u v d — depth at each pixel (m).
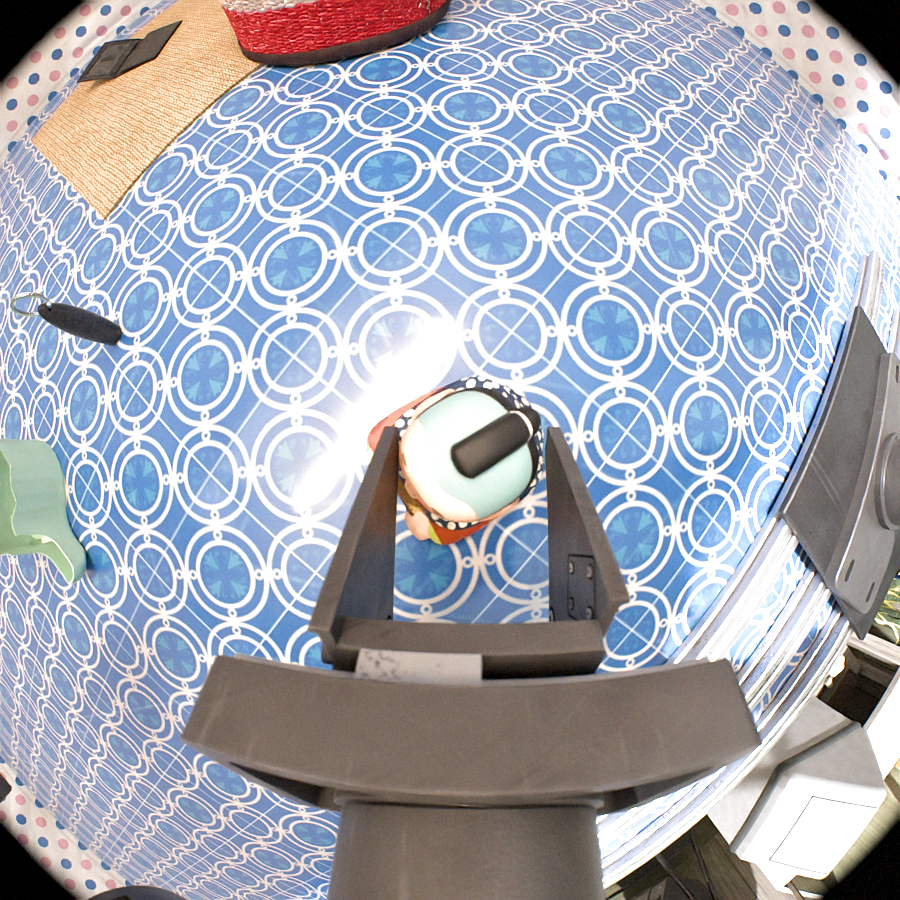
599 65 0.181
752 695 0.163
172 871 0.177
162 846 0.177
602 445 0.181
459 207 0.180
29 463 0.149
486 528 0.181
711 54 0.183
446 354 0.180
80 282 0.176
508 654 0.062
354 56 0.178
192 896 0.177
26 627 0.175
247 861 0.178
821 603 0.164
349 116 0.179
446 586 0.180
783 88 0.185
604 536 0.080
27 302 0.175
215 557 0.178
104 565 0.177
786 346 0.183
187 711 0.178
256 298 0.178
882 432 0.148
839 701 0.821
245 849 0.178
